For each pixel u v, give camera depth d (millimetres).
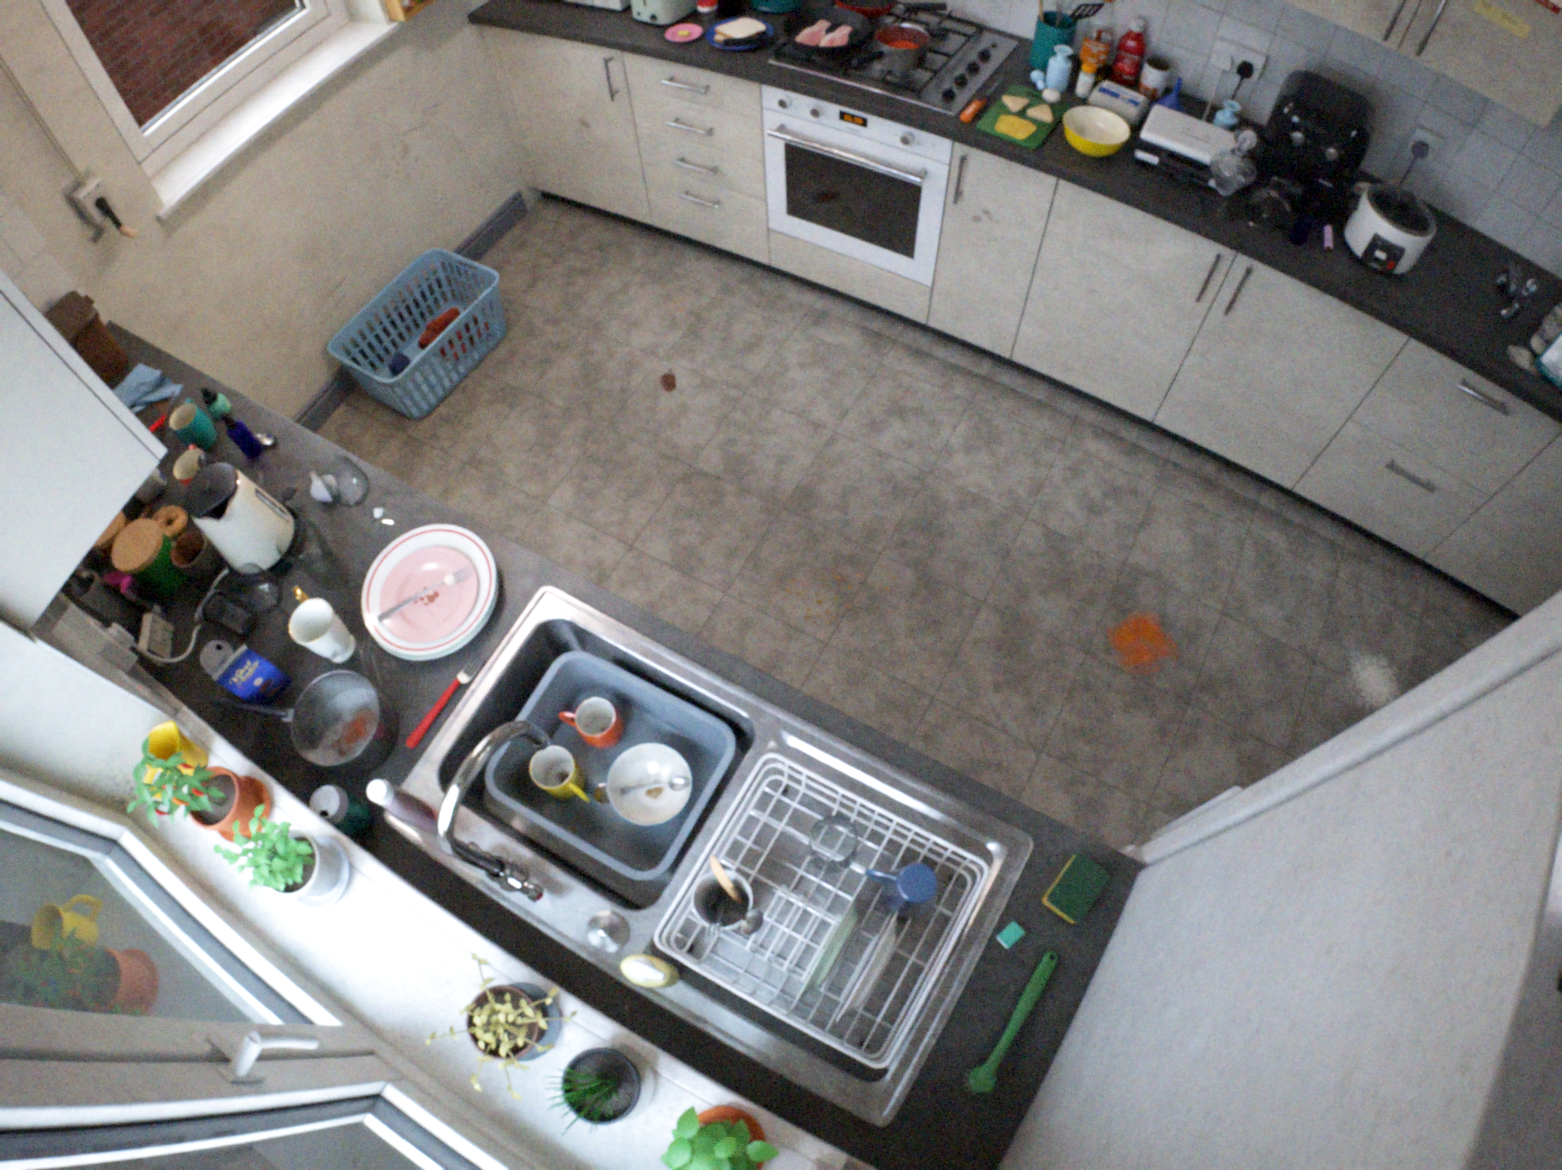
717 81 2362
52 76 1431
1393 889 582
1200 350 2334
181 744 1195
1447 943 478
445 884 1334
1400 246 1795
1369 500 2410
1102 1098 935
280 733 1442
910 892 1213
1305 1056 576
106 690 1109
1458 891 495
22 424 849
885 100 2158
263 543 1504
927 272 2644
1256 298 2083
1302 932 695
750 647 2487
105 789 1169
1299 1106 543
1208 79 2135
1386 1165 410
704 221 2938
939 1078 1206
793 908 1227
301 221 2367
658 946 1181
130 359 1852
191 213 2002
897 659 2465
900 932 1304
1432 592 2528
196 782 1043
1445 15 1396
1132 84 2205
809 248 2810
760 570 2588
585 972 1279
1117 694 2410
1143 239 2130
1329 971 613
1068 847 1348
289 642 1516
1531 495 2016
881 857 1353
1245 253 1953
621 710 1632
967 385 2868
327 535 1611
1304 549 2598
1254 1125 587
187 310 2151
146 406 1781
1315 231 1960
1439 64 1497
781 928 1215
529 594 1549
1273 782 953
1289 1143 526
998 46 2282
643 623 1522
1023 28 2298
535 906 1319
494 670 1486
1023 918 1304
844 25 2251
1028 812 1374
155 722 1227
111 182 1732
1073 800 2287
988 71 2218
